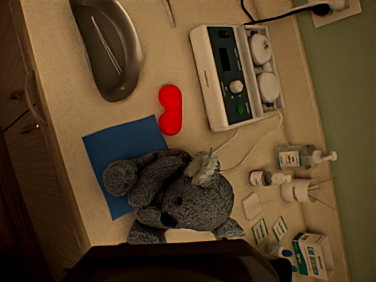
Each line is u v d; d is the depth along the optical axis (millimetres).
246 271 141
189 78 643
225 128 619
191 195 418
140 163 525
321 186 794
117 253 165
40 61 460
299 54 746
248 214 706
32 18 456
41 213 901
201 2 685
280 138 820
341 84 708
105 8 521
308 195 775
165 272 99
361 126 697
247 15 783
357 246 777
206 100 639
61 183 615
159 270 101
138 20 577
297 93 780
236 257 158
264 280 158
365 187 724
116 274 142
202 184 410
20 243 1185
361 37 644
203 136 652
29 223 1215
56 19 480
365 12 624
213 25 618
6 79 797
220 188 422
